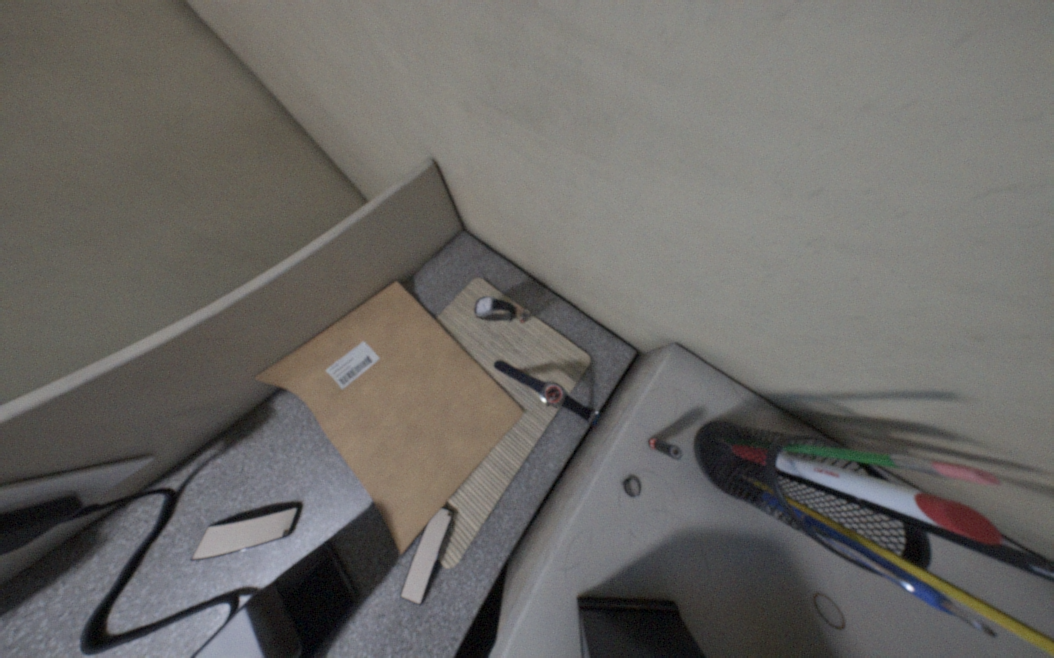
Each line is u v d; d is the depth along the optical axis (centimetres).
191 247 76.6
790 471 24.2
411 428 39.5
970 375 18.6
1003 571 28.1
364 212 35.3
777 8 11.9
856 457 18.3
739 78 13.5
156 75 61.4
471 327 45.7
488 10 18.8
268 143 74.7
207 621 34.1
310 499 37.3
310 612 33.1
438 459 37.9
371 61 31.9
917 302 16.7
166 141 65.5
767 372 28.6
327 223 95.6
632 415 31.6
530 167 27.0
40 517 30.8
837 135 13.2
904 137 12.5
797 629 25.9
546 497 40.4
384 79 32.7
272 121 73.2
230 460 39.2
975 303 15.7
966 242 14.1
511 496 37.0
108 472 33.5
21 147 58.8
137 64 60.0
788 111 13.4
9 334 70.6
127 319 78.3
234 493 37.9
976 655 26.3
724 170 16.4
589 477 30.4
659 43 14.3
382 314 45.6
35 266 66.4
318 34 35.6
